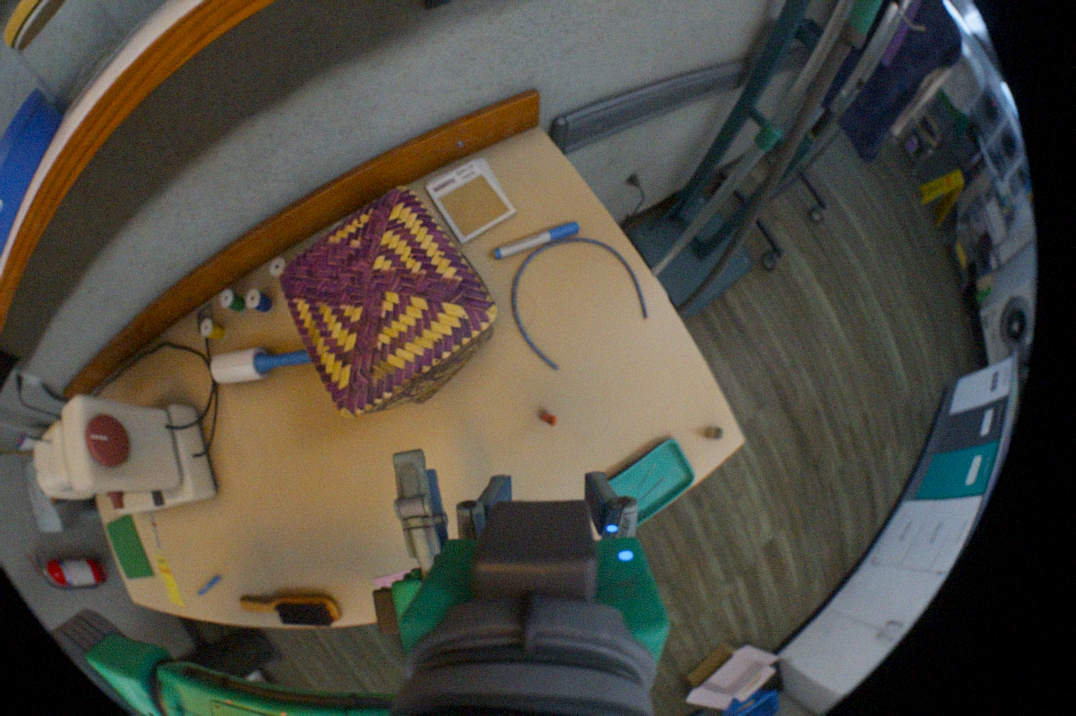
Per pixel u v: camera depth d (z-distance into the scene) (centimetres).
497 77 47.6
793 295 118.3
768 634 50.8
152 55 8.1
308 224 52.8
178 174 33.1
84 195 23.8
